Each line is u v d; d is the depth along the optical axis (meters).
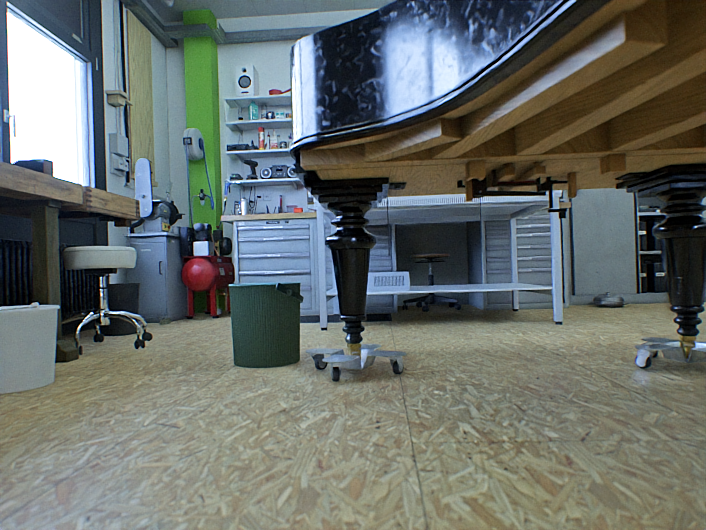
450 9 1.057
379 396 1.476
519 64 0.867
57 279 2.324
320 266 3.147
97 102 3.785
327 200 1.727
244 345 1.992
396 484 0.871
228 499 0.834
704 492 0.804
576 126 1.123
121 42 4.208
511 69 0.888
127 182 4.234
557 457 0.969
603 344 2.277
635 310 3.790
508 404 1.348
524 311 3.993
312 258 4.295
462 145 1.268
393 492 0.840
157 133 4.882
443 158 1.414
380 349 2.336
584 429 1.127
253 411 1.359
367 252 1.788
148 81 4.679
